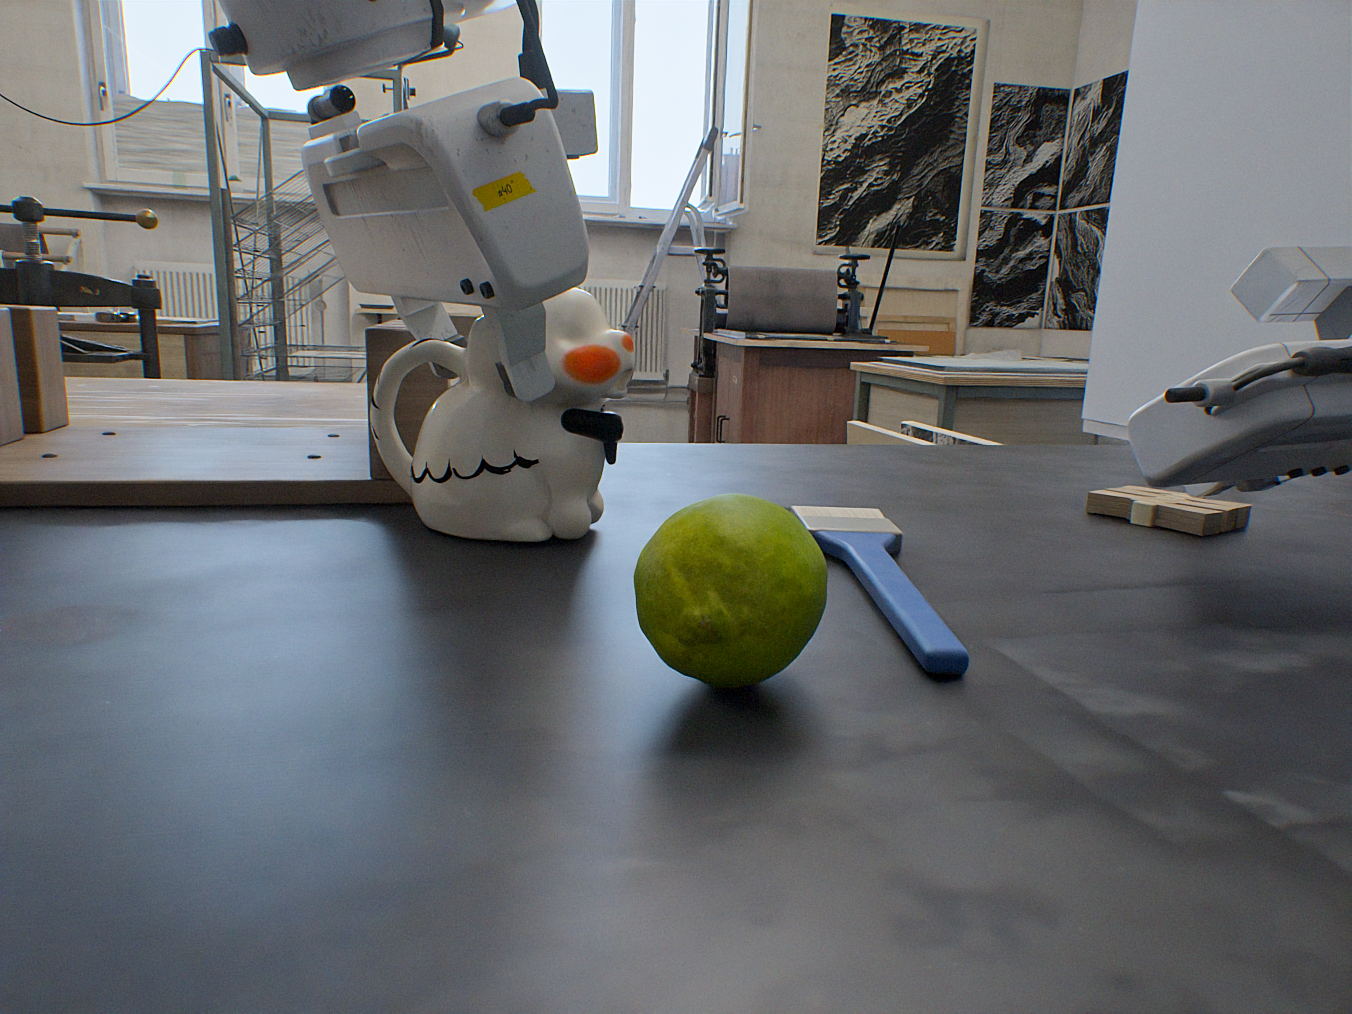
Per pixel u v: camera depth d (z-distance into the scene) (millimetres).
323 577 378
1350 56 1486
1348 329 429
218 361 3324
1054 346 6414
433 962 161
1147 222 1895
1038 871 194
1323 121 1529
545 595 365
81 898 175
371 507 507
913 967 164
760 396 3673
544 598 361
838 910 179
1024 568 431
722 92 5800
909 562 434
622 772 228
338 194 443
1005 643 330
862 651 316
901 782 228
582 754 236
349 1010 150
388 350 498
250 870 185
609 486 592
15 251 4934
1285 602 393
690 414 4687
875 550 412
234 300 2989
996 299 6413
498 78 5450
